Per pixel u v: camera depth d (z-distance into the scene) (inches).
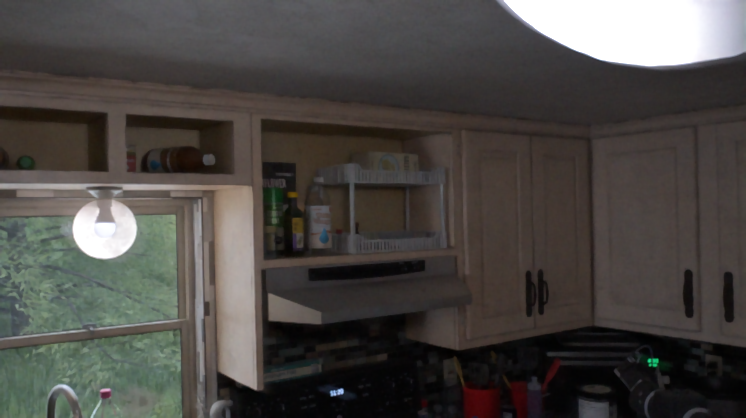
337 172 88.19
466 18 48.47
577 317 108.37
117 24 47.83
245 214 77.86
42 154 74.31
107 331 81.82
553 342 114.87
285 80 69.11
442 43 55.48
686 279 97.14
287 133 92.47
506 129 100.09
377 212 101.18
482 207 96.49
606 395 96.19
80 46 53.55
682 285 97.78
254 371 76.45
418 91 76.98
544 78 70.90
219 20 47.57
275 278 77.45
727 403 90.81
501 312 98.45
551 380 107.24
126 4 43.44
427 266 90.84
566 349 108.74
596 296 110.51
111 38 51.47
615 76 70.50
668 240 99.60
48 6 43.34
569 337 116.47
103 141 70.35
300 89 74.18
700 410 67.76
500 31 52.13
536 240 102.88
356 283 83.83
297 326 93.43
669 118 98.79
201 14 46.05
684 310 97.56
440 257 92.23
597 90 78.56
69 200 79.40
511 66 64.76
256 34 51.47
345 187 97.89
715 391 99.94
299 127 87.97
